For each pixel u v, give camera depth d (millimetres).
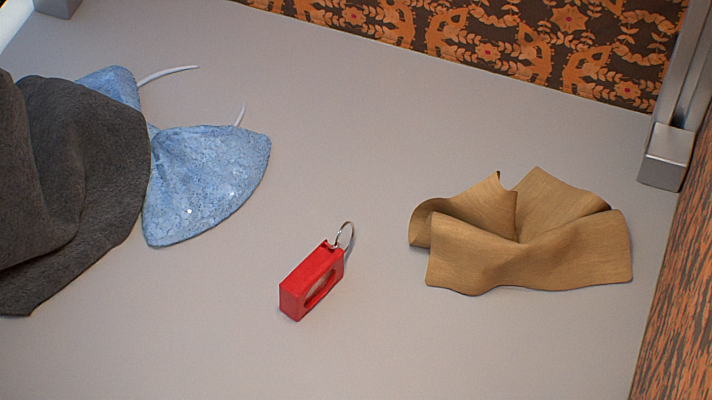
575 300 974
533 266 956
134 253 989
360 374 928
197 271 981
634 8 1014
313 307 963
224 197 1008
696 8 942
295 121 1080
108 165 1022
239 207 1014
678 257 858
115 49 1127
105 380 919
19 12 1157
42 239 938
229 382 920
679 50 978
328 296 970
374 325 954
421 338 948
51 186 999
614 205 1033
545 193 1013
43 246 944
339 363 933
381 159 1056
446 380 927
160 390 915
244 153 1031
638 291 981
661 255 1003
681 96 1026
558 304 971
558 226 978
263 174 1037
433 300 970
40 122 1028
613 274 980
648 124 1089
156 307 959
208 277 977
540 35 1070
